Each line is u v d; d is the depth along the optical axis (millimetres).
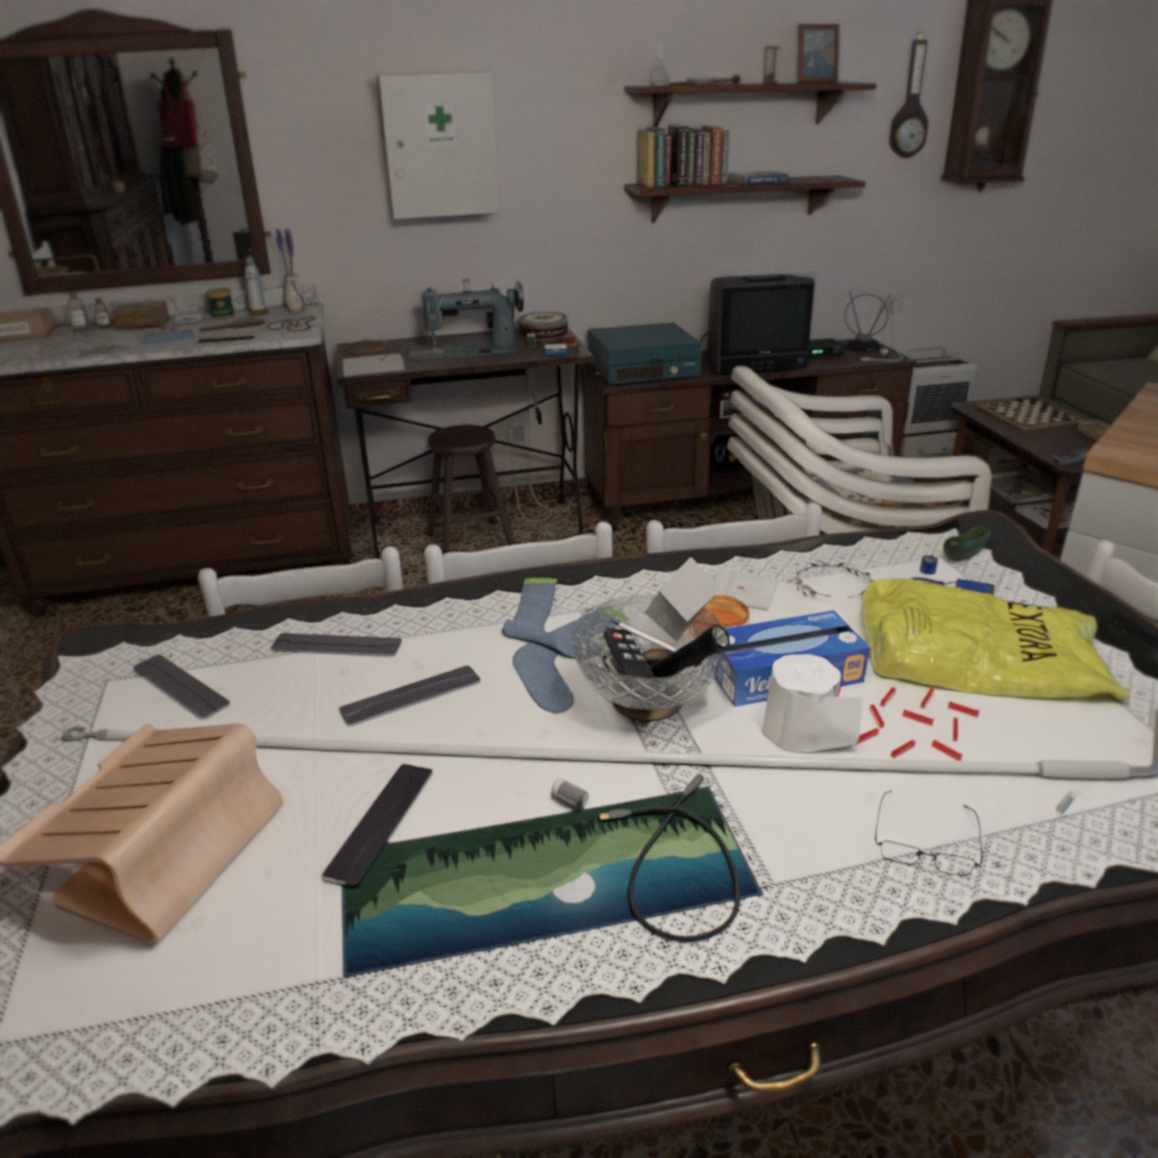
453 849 1206
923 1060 1083
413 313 3539
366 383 3173
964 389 3930
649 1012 993
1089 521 2062
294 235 3310
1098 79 3676
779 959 1049
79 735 1410
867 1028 1048
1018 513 3505
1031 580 1781
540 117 3301
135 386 2955
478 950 1067
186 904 1103
